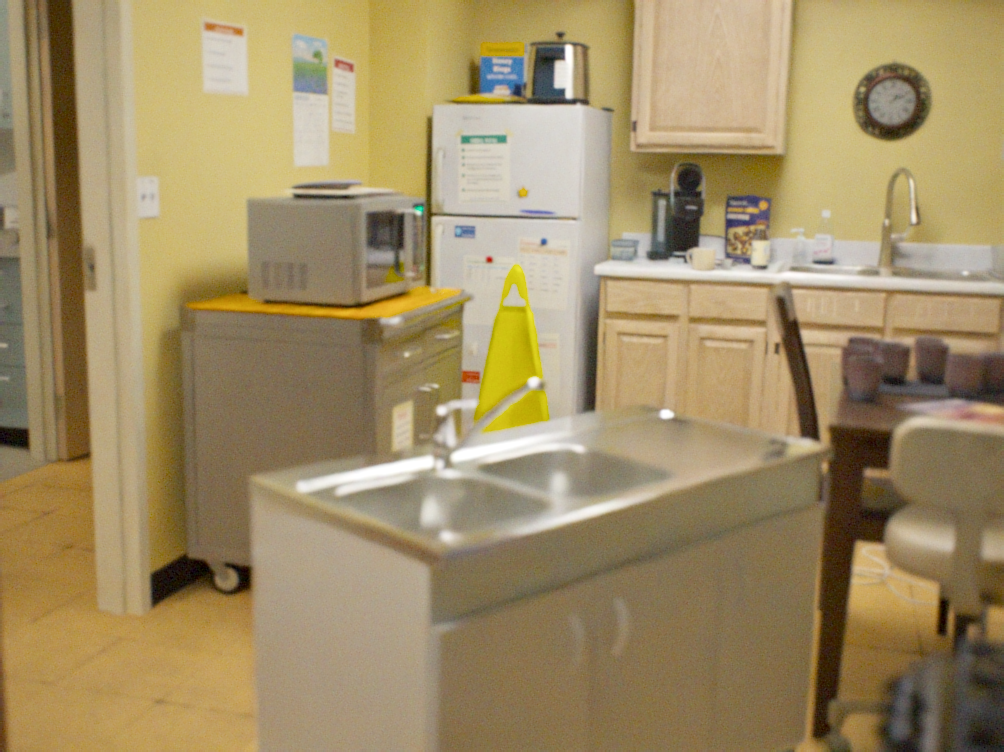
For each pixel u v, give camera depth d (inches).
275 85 157.79
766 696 95.02
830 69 193.70
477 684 71.86
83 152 126.16
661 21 187.49
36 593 140.01
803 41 194.13
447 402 153.74
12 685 115.72
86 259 128.20
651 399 185.83
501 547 70.91
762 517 92.14
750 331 179.79
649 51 188.73
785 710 97.39
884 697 117.12
